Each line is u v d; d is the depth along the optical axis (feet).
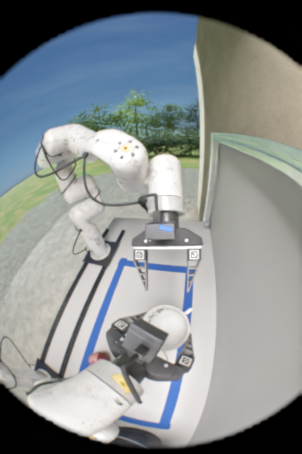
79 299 1.696
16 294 3.540
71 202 1.549
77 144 0.806
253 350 0.445
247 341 0.560
